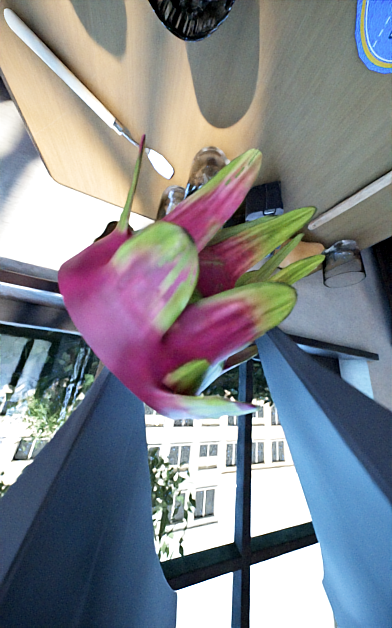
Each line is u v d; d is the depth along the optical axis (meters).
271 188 0.284
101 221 0.410
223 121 0.224
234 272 0.068
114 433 0.052
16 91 0.220
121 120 0.235
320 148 0.239
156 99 0.212
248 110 0.212
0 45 0.187
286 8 0.150
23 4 0.163
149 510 0.063
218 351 0.054
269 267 0.098
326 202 0.311
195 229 0.053
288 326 0.557
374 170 0.257
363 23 0.152
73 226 0.383
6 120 0.386
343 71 0.178
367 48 0.163
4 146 0.371
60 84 0.209
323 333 0.614
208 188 0.056
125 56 0.184
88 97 0.207
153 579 0.058
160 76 0.195
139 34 0.171
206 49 0.175
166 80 0.197
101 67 0.193
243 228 0.096
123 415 0.058
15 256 0.330
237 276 0.070
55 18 0.168
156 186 0.319
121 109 0.224
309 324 0.598
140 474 0.061
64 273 0.052
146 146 0.261
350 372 0.713
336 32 0.158
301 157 0.252
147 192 0.333
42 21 0.170
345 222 0.346
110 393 0.054
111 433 0.051
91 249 0.056
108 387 0.053
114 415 0.054
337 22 0.154
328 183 0.281
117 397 0.057
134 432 0.062
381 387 0.664
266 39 0.166
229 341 0.053
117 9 0.160
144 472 0.064
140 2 0.155
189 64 0.185
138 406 0.068
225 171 0.055
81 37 0.176
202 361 0.055
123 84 0.204
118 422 0.055
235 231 0.096
